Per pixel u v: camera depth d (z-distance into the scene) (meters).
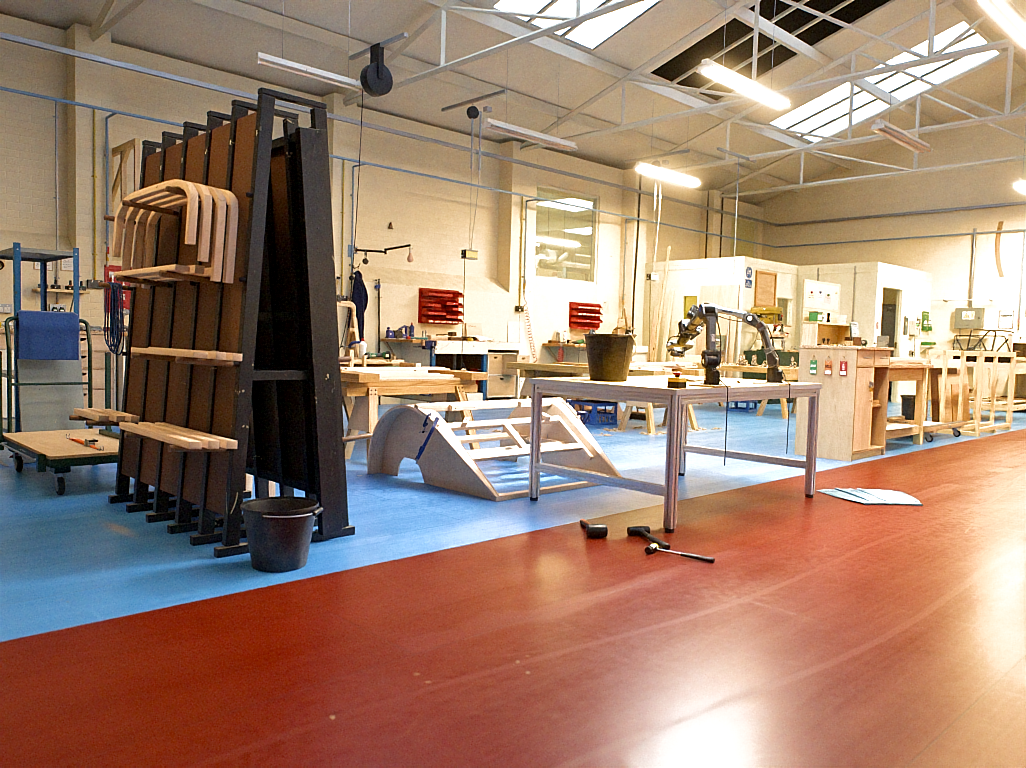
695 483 5.348
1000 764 1.801
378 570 3.161
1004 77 13.575
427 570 3.179
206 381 3.538
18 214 8.041
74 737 1.807
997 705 2.103
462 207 12.039
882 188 15.754
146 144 4.243
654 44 10.603
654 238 14.912
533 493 4.604
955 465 6.538
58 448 4.568
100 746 1.772
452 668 2.242
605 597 2.904
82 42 8.080
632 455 6.599
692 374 8.676
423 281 11.368
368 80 8.011
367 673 2.194
